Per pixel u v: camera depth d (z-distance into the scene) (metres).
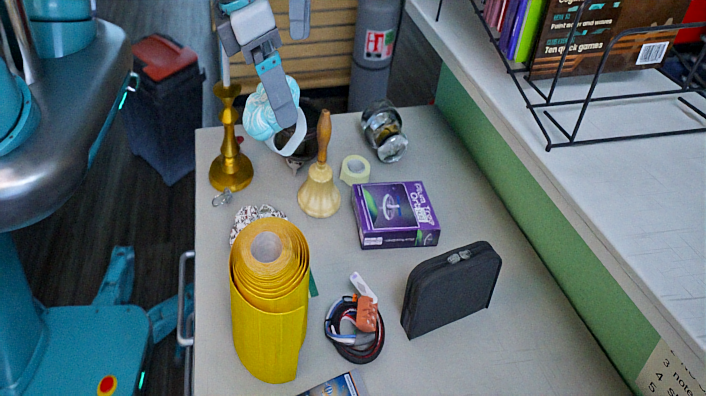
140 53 1.990
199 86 2.050
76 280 1.800
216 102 2.656
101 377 1.268
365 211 0.769
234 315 0.595
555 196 0.585
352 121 1.008
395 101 2.719
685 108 0.691
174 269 1.838
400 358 0.633
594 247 0.534
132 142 2.261
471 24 0.871
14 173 0.725
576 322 0.687
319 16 2.467
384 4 2.172
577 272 0.706
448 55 0.814
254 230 0.625
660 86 0.731
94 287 1.779
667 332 0.462
